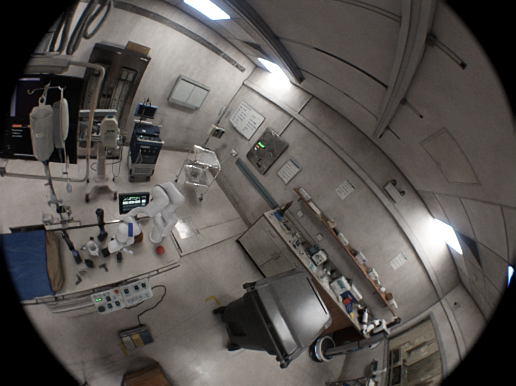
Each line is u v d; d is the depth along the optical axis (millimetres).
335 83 1347
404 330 1239
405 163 1398
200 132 3669
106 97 1243
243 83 3234
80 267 488
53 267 268
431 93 373
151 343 807
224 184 3685
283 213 2684
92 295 441
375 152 1943
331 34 633
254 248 2566
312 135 2493
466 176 402
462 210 575
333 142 2267
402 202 1731
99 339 421
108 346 439
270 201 2993
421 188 1353
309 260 2185
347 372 1239
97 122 1044
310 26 677
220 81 2843
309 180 2579
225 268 2230
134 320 887
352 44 593
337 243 2340
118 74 1146
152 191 798
